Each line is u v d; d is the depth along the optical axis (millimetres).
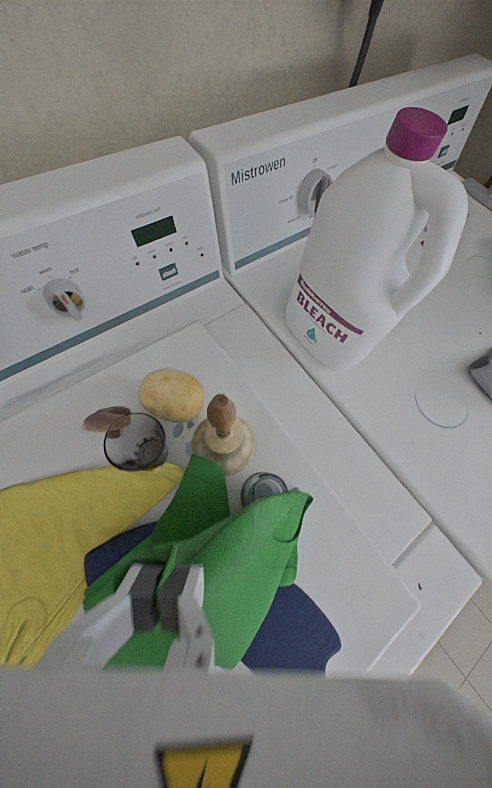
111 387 373
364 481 380
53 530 301
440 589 339
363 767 58
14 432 340
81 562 291
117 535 307
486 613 1143
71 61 352
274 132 384
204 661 85
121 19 350
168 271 410
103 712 67
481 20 688
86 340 408
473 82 533
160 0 357
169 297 444
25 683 73
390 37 581
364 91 455
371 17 459
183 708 68
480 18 682
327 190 280
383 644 295
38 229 294
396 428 414
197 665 84
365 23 529
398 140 221
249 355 437
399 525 362
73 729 64
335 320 353
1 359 356
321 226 292
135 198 328
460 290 536
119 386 375
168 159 340
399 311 321
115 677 75
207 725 65
